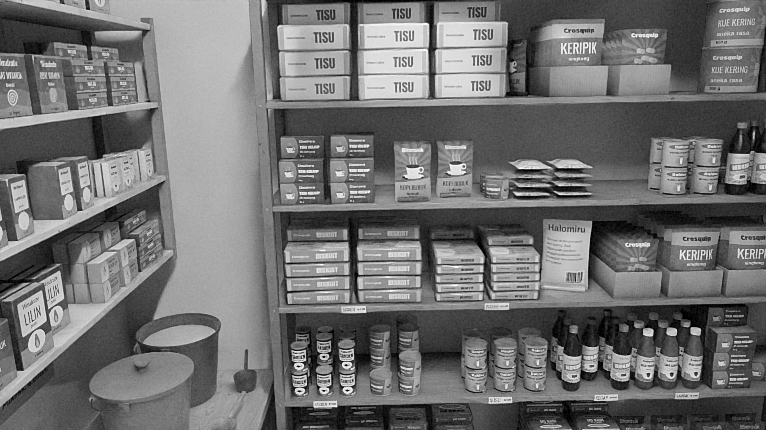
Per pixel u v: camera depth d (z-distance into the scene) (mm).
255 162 2038
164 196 1980
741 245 1814
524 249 1848
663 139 1809
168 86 1976
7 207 1157
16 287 1234
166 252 1991
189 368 1681
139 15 1923
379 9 1731
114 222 1721
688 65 1982
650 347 1880
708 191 1761
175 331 2037
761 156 1748
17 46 1535
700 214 2102
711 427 2021
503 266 1806
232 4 1919
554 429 1955
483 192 1851
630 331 2002
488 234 1916
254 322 2174
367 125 2014
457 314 2177
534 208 2089
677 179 1752
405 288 1824
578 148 2042
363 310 1809
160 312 2160
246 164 2040
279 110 1963
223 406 1935
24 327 1194
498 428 2288
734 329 1892
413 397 1893
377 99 1687
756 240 1810
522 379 1993
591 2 1932
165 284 2136
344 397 1901
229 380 2101
